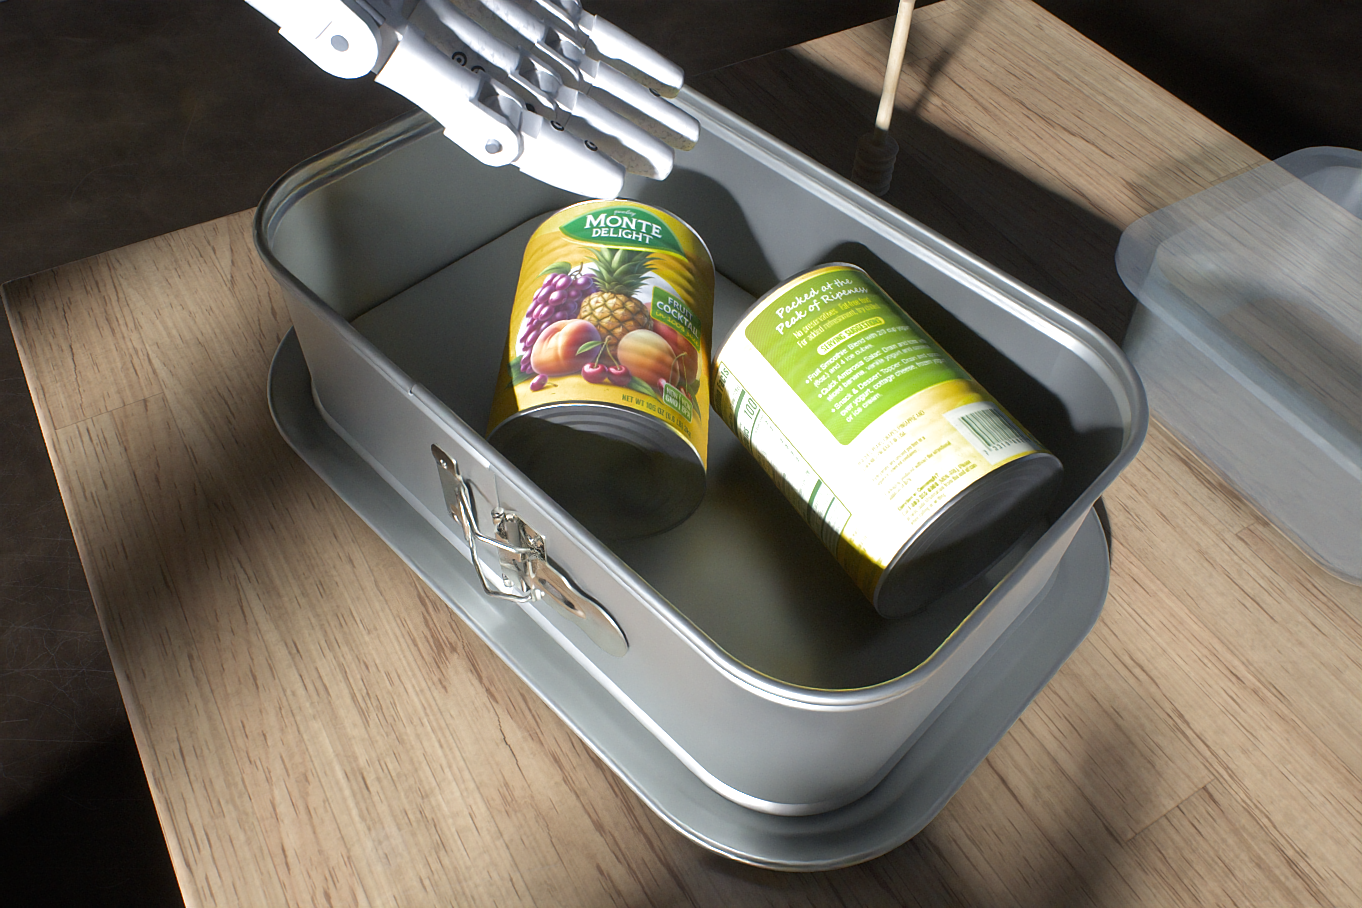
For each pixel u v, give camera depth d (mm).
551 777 336
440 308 450
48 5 2091
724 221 453
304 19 219
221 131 1858
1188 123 582
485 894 313
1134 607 385
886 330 348
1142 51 2154
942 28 634
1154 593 389
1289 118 2023
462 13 249
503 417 333
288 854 318
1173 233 521
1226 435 439
